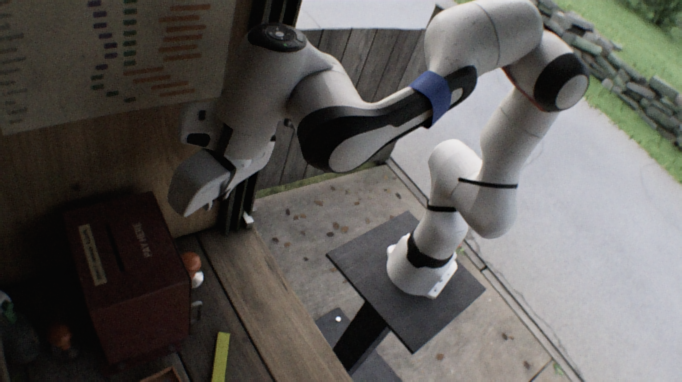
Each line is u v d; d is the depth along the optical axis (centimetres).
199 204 60.7
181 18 57.2
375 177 263.9
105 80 57.1
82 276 58.2
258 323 84.6
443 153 92.2
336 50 181.5
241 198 91.5
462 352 191.3
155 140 70.7
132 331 64.9
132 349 69.3
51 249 73.3
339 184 250.5
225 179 62.9
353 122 49.5
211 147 56.5
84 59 52.8
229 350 78.8
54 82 52.3
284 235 213.2
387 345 184.6
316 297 192.9
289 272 198.6
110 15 50.7
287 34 49.6
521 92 71.5
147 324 66.0
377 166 277.0
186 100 68.5
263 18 61.7
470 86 55.0
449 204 95.4
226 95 53.0
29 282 74.7
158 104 65.8
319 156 51.2
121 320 60.8
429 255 100.4
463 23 55.2
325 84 52.9
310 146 51.0
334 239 220.2
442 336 195.1
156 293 60.9
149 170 74.7
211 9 58.9
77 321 73.0
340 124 49.2
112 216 67.2
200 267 89.9
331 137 49.5
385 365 175.8
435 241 97.2
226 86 52.1
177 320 70.5
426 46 58.5
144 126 67.3
